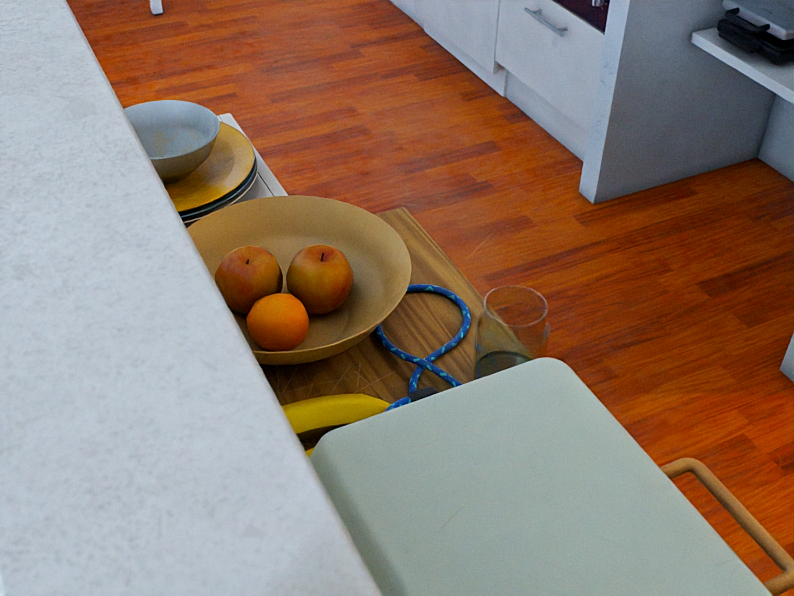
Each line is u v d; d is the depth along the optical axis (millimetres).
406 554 553
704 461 1992
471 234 2614
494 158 2929
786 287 2456
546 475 601
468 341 945
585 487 594
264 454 375
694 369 2210
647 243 2596
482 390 659
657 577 543
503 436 626
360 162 2897
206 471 368
